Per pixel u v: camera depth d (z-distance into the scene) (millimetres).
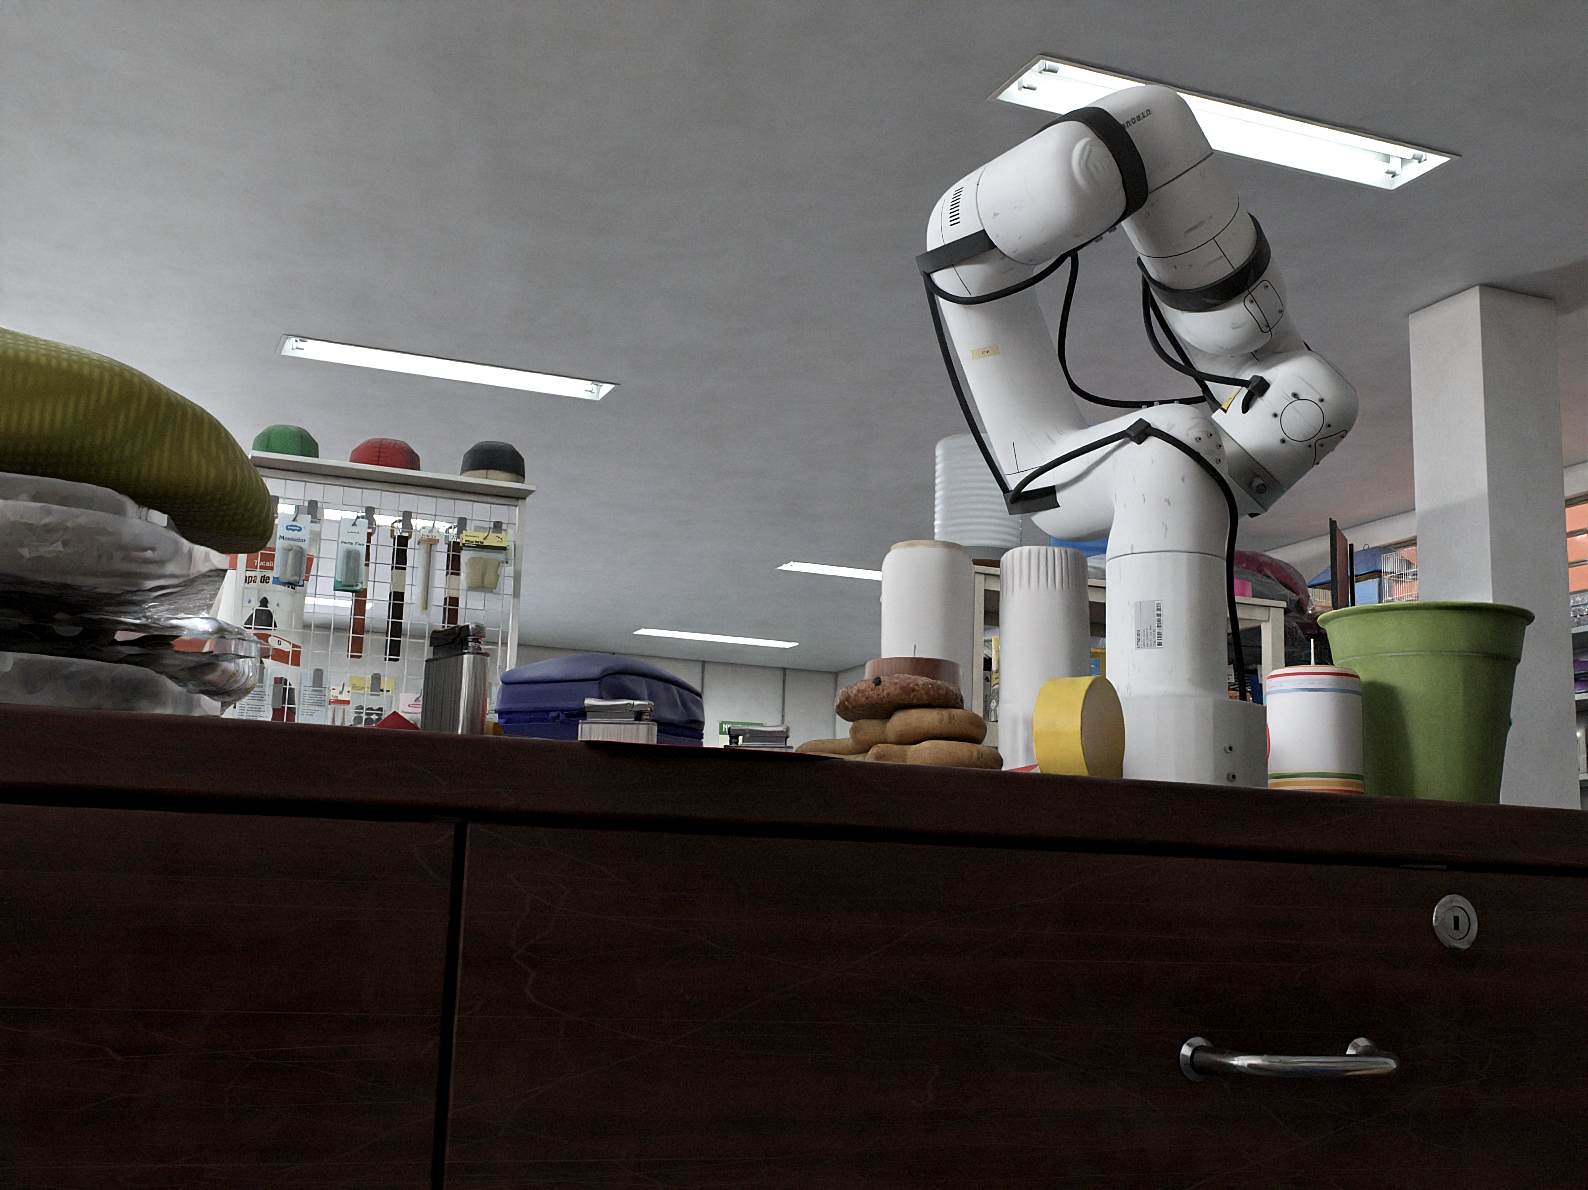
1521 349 5803
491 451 4782
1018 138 4802
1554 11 4064
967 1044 777
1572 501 8010
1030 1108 784
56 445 888
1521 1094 892
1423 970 881
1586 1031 915
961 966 782
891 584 1321
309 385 7316
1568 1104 903
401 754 698
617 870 728
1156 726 1110
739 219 5421
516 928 708
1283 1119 835
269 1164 658
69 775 650
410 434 8032
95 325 6631
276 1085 663
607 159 5018
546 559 10828
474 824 708
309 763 684
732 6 4150
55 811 649
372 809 703
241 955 666
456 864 717
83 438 894
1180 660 1137
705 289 6040
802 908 757
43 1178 628
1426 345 5976
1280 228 5364
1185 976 826
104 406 900
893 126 4752
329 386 7321
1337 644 1004
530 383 7274
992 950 789
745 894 748
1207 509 1161
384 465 4659
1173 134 1199
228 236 5695
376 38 4358
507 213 5432
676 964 731
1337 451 7837
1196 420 1172
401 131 4878
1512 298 5824
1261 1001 840
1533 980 907
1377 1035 863
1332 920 864
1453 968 888
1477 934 897
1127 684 1149
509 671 1098
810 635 13461
